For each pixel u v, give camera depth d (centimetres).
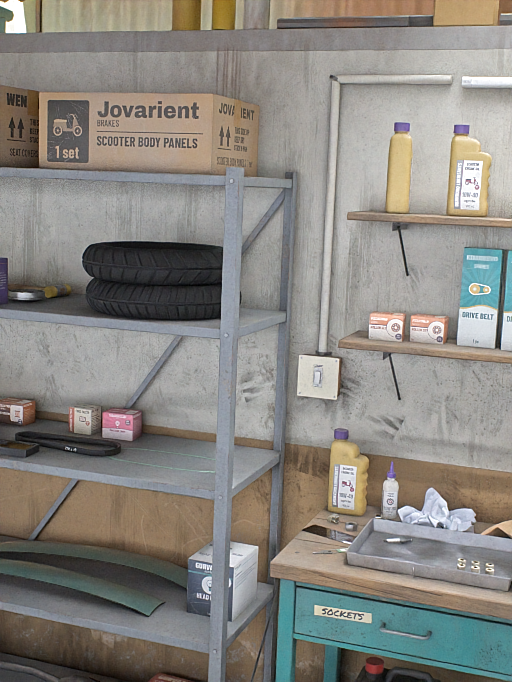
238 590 279.8
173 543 317.3
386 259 281.8
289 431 298.7
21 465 276.1
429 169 274.4
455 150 257.9
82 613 278.9
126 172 253.4
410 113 274.2
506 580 231.6
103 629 273.9
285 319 288.5
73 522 329.2
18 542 321.3
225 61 290.4
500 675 231.0
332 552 252.3
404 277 280.7
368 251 283.3
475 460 280.6
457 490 283.5
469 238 273.1
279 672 250.0
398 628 237.9
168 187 301.8
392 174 260.4
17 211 321.0
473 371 277.5
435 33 269.1
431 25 273.8
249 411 302.3
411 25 275.5
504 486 278.8
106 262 260.5
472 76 267.3
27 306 278.6
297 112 285.1
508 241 269.7
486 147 268.5
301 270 290.8
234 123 263.6
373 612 239.5
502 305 272.5
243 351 300.4
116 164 260.4
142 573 309.1
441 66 269.7
